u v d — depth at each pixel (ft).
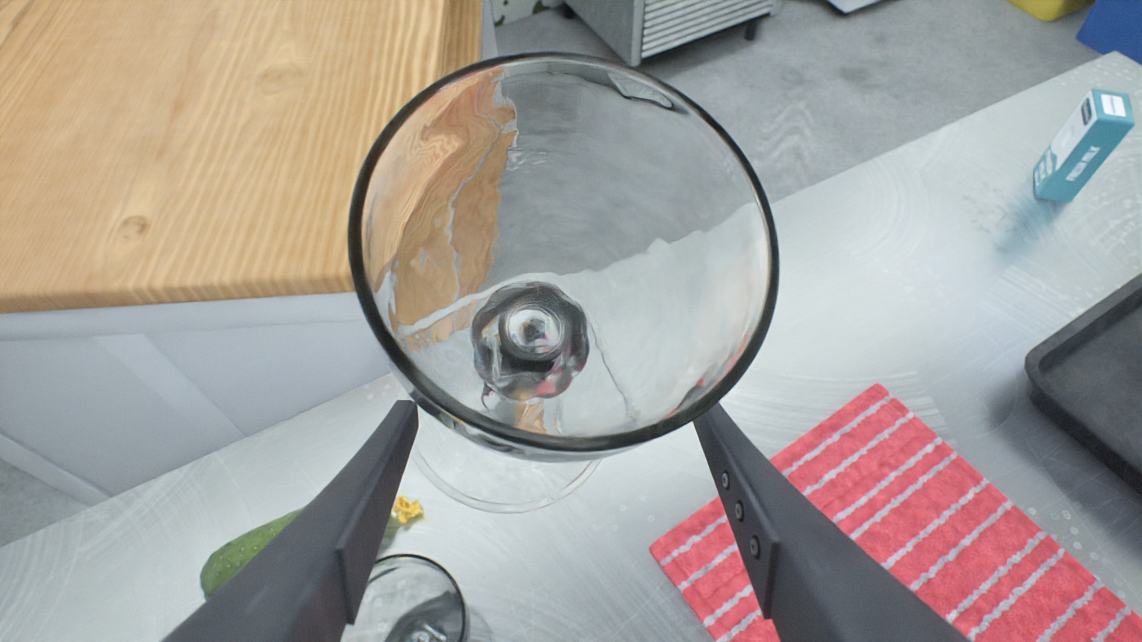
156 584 1.723
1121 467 1.721
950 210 2.320
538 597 1.660
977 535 1.681
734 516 0.377
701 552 1.690
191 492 1.862
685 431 1.895
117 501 1.858
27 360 2.242
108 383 2.387
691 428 1.900
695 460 1.845
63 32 2.628
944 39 7.186
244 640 0.251
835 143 6.344
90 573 1.748
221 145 2.190
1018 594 1.599
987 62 6.927
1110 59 2.746
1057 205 2.310
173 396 2.452
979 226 2.273
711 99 6.802
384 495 0.388
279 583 0.284
